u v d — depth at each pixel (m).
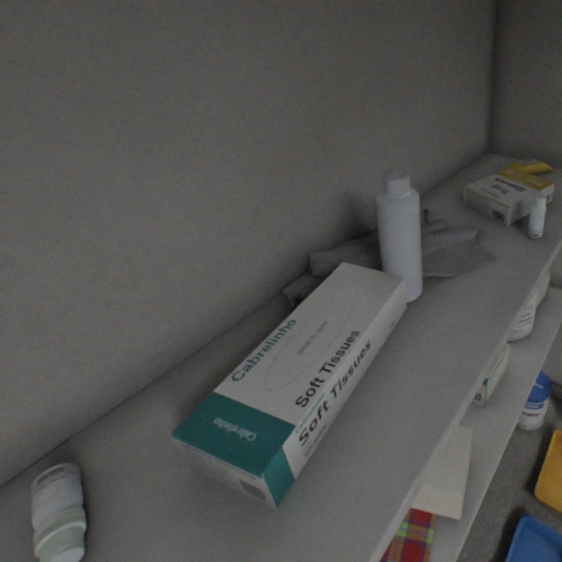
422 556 0.510
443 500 0.525
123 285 0.329
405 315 0.452
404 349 0.408
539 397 1.052
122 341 0.340
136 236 0.328
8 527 0.271
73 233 0.291
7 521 0.274
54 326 0.296
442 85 0.697
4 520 0.274
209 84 0.347
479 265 0.538
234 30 0.354
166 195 0.340
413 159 0.676
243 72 0.372
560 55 0.781
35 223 0.272
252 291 0.447
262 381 0.316
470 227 0.569
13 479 0.298
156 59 0.307
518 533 0.867
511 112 0.891
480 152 0.923
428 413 0.344
